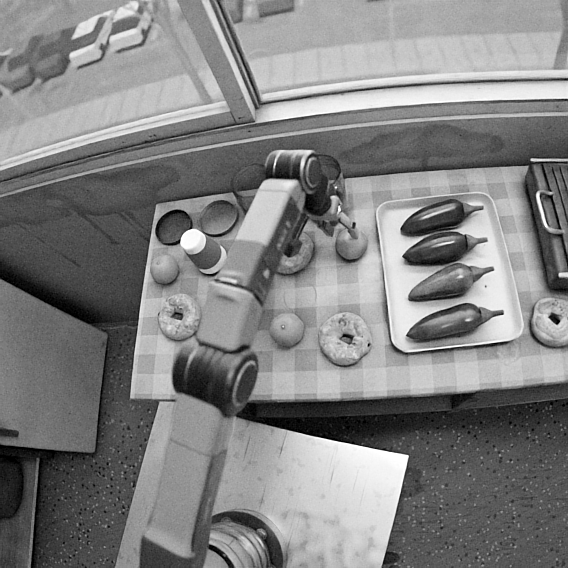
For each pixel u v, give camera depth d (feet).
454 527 4.184
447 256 2.383
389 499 2.613
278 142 2.584
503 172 2.595
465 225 2.517
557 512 3.923
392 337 2.312
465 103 2.199
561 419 4.296
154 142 2.614
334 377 2.387
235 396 1.516
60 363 4.943
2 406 3.939
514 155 2.542
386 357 2.357
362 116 2.376
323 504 2.703
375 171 2.829
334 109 2.396
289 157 1.759
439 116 2.324
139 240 3.812
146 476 3.056
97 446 5.572
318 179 1.835
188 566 1.514
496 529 4.047
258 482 2.861
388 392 2.283
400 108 2.294
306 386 2.406
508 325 2.234
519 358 2.161
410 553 4.194
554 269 2.082
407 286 2.469
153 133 2.563
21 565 4.769
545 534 3.871
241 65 2.210
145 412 5.598
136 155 2.725
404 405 4.378
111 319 6.115
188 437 1.533
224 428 1.569
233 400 1.520
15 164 2.786
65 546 5.104
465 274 2.245
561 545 3.778
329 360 2.430
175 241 2.944
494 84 2.213
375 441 4.787
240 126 2.485
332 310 2.537
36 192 3.035
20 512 5.070
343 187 2.836
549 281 2.167
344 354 2.326
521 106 2.156
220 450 1.587
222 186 3.036
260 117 2.506
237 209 2.972
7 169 2.815
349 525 2.608
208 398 1.505
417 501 4.407
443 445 4.573
